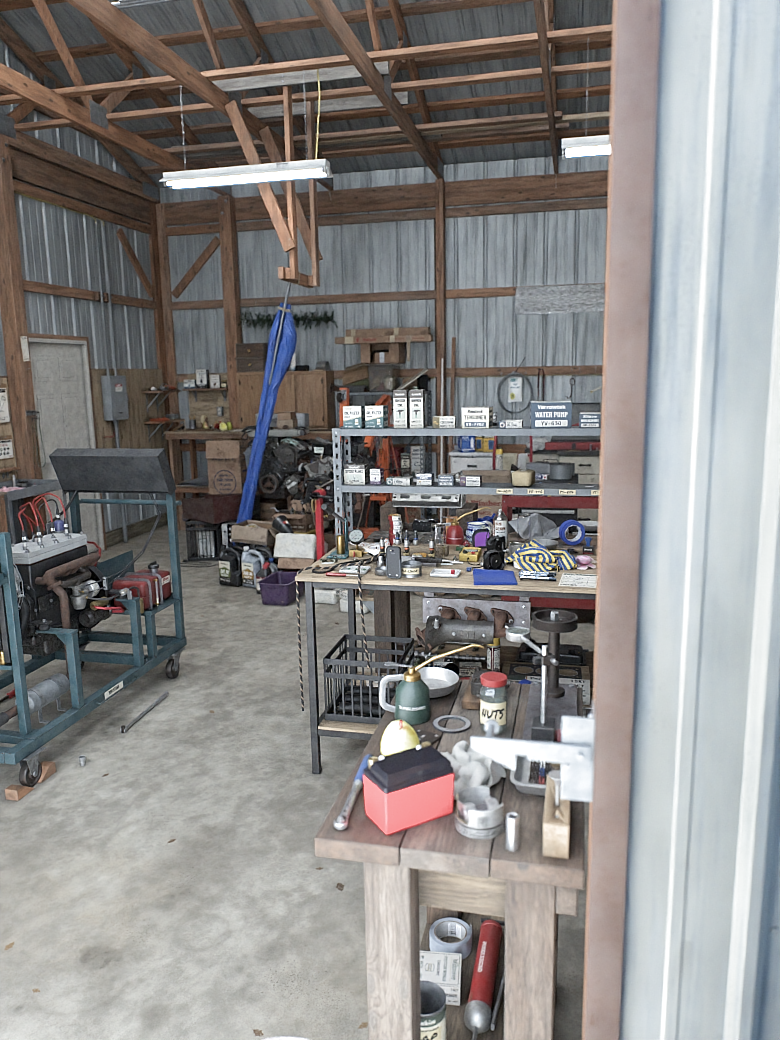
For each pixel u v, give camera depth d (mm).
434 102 7127
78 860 2809
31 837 2955
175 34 6453
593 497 5117
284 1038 1628
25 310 6550
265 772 3411
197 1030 2065
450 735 1824
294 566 6231
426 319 8383
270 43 6515
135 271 8485
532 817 1482
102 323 7920
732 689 1093
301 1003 2149
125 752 3618
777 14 935
